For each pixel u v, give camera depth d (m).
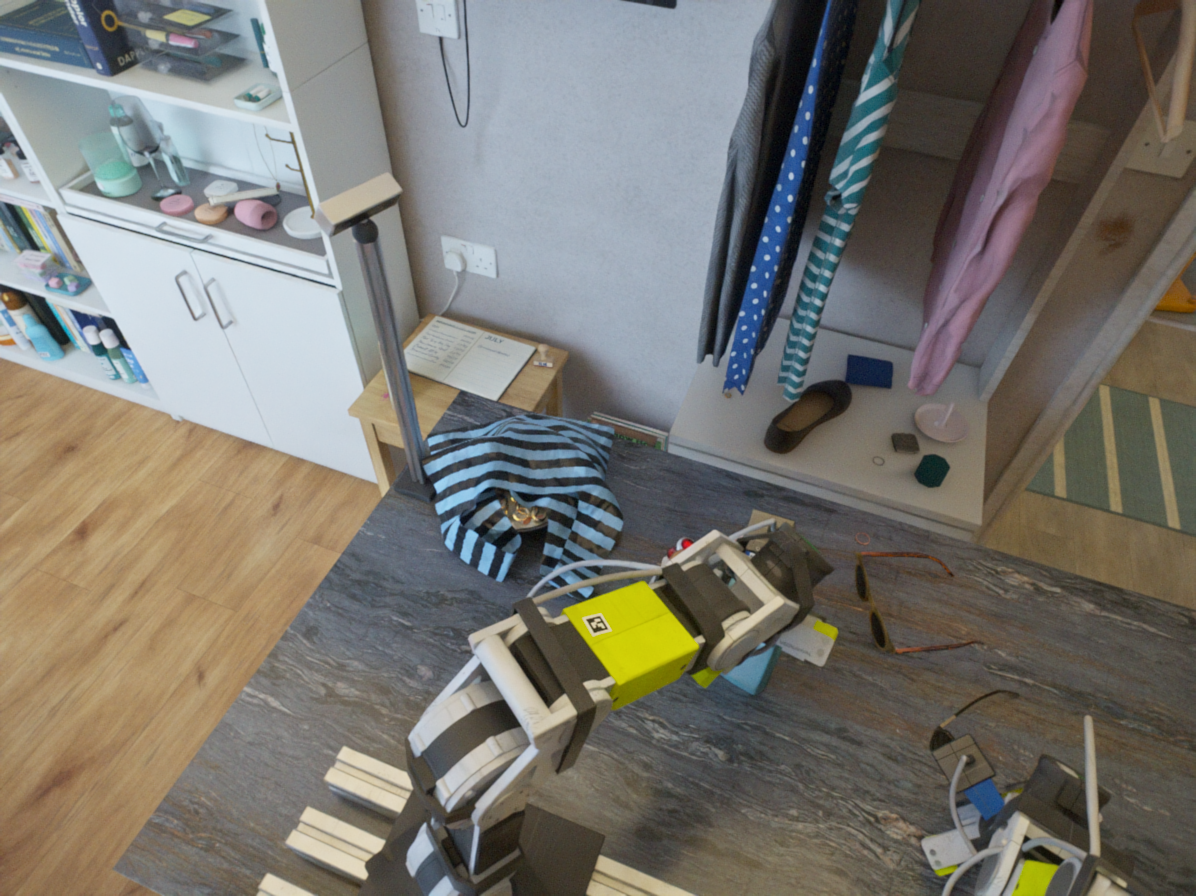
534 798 0.842
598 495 1.051
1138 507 2.317
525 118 1.565
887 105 0.860
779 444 1.371
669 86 1.414
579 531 1.053
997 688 0.946
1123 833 0.838
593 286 1.810
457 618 0.986
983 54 1.203
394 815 0.811
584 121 1.523
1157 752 0.899
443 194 1.777
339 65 1.487
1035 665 0.968
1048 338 1.496
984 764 0.727
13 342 2.517
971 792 0.728
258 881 0.780
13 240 2.254
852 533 1.097
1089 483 2.375
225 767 0.853
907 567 1.061
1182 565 2.183
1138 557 2.197
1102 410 2.595
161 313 1.999
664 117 1.459
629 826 0.826
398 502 1.107
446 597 1.006
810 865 0.807
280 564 2.087
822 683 0.943
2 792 1.677
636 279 1.751
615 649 0.508
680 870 0.799
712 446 1.406
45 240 2.197
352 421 2.036
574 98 1.497
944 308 1.028
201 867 0.787
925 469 1.335
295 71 1.381
